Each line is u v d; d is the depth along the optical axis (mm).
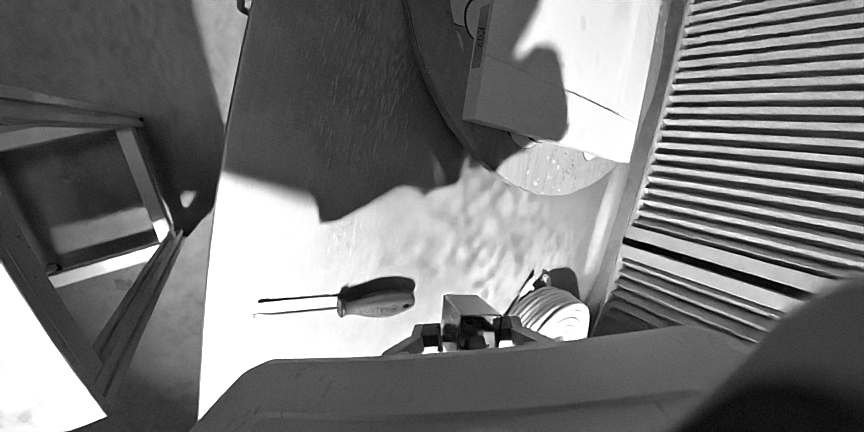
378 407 100
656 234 456
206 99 864
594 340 116
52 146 705
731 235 386
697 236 418
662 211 484
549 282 432
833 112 305
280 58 217
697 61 431
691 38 437
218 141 908
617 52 321
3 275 243
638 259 474
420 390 106
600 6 291
